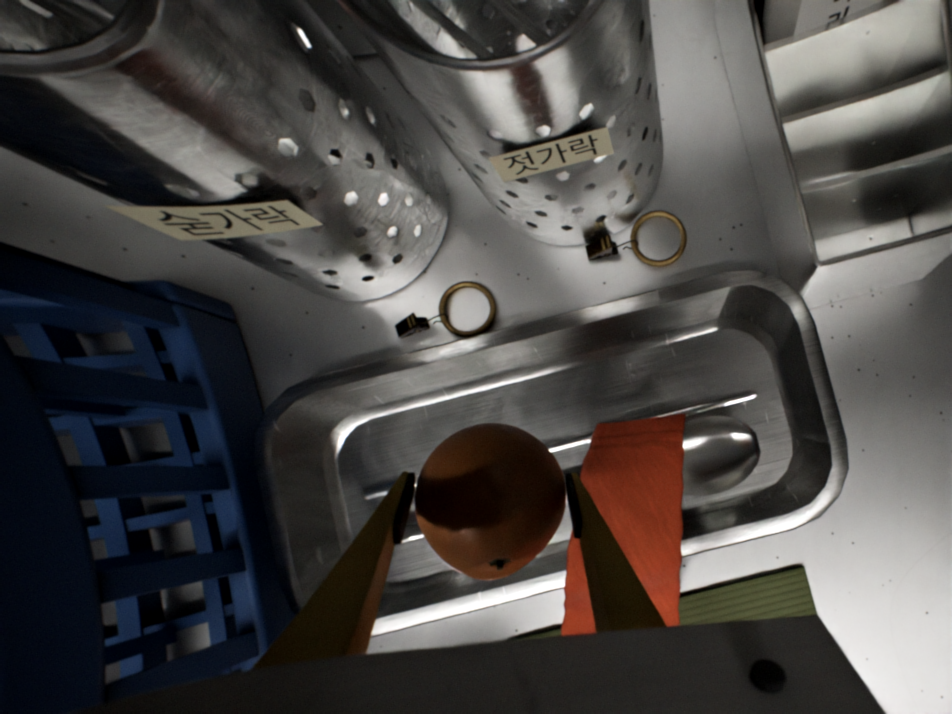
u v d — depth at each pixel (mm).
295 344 329
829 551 314
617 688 88
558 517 188
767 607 308
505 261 329
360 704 79
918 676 309
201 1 199
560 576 287
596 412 320
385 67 337
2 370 244
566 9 300
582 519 176
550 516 183
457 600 288
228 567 284
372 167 261
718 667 95
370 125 257
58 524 239
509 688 84
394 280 317
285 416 298
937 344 319
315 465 315
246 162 220
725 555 315
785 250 296
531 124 218
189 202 230
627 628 131
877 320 321
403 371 297
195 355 300
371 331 329
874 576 312
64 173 231
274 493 294
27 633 229
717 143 329
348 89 246
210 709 77
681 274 325
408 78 209
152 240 334
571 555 287
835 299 315
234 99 208
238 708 77
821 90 300
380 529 154
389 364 296
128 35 189
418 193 296
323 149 236
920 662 309
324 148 236
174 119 204
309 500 307
